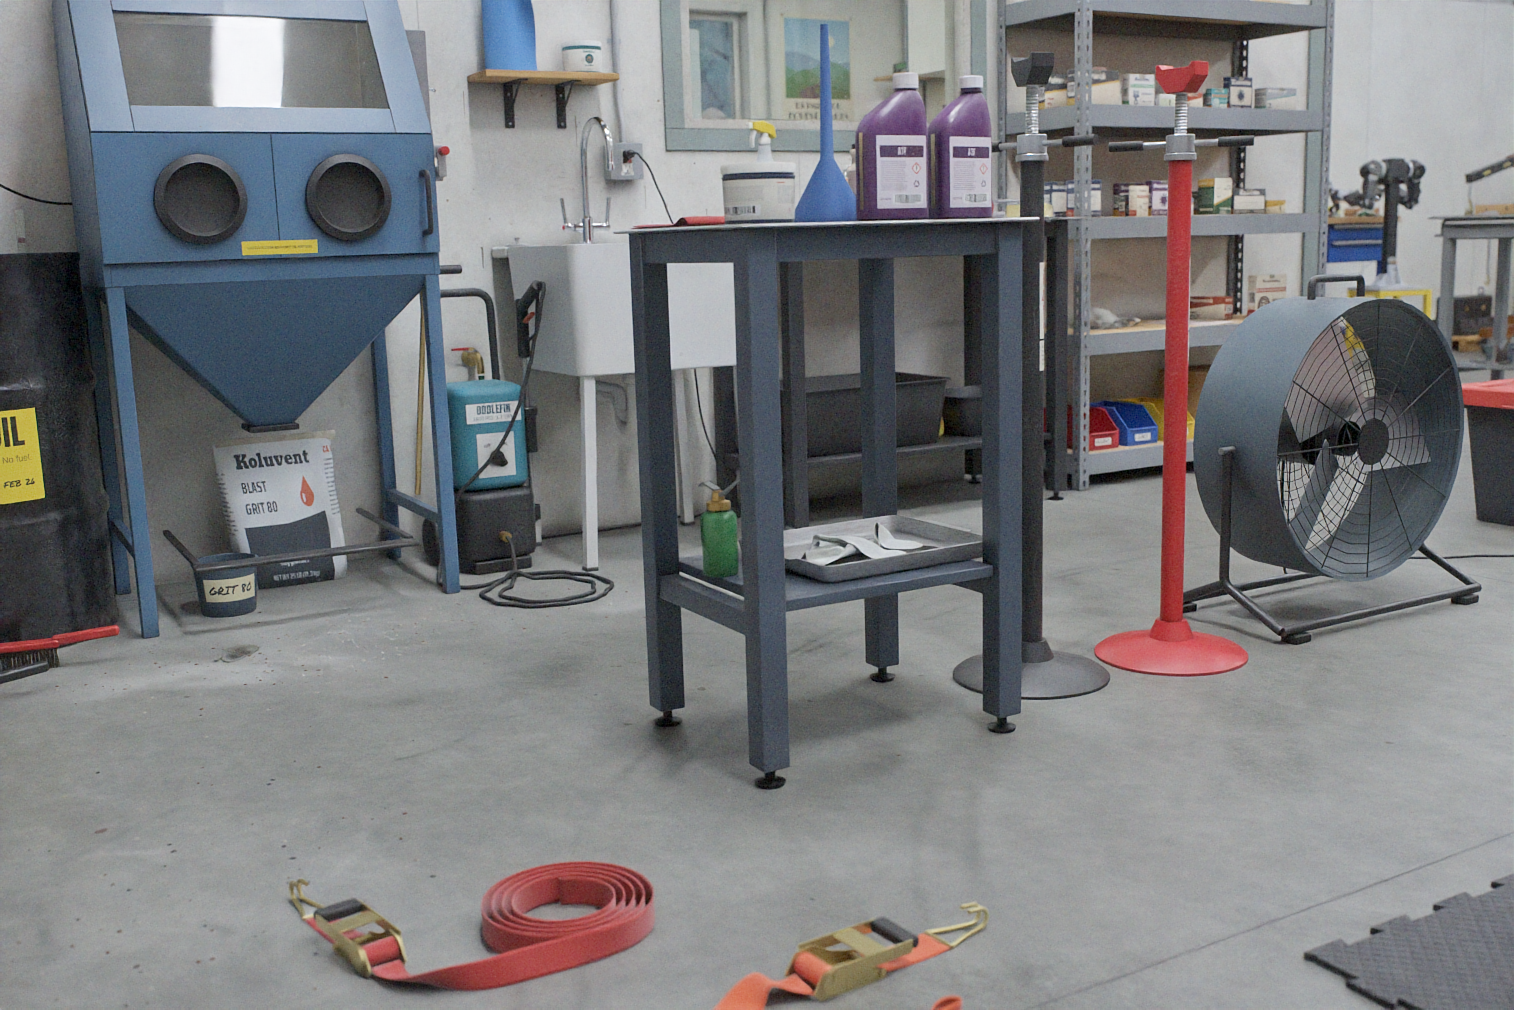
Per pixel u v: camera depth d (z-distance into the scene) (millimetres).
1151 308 5550
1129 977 1704
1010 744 2498
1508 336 9848
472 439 3867
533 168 4272
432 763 2490
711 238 2274
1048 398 4712
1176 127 2802
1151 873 1979
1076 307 4826
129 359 3262
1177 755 2420
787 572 2495
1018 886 1953
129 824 2256
